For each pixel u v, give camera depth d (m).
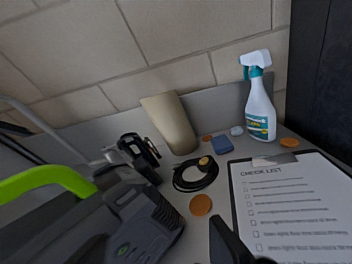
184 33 0.349
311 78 0.330
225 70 0.406
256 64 0.274
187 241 0.190
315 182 0.217
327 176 0.222
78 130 0.479
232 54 0.382
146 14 0.324
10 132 0.206
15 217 0.413
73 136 0.493
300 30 0.321
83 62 0.375
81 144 0.516
